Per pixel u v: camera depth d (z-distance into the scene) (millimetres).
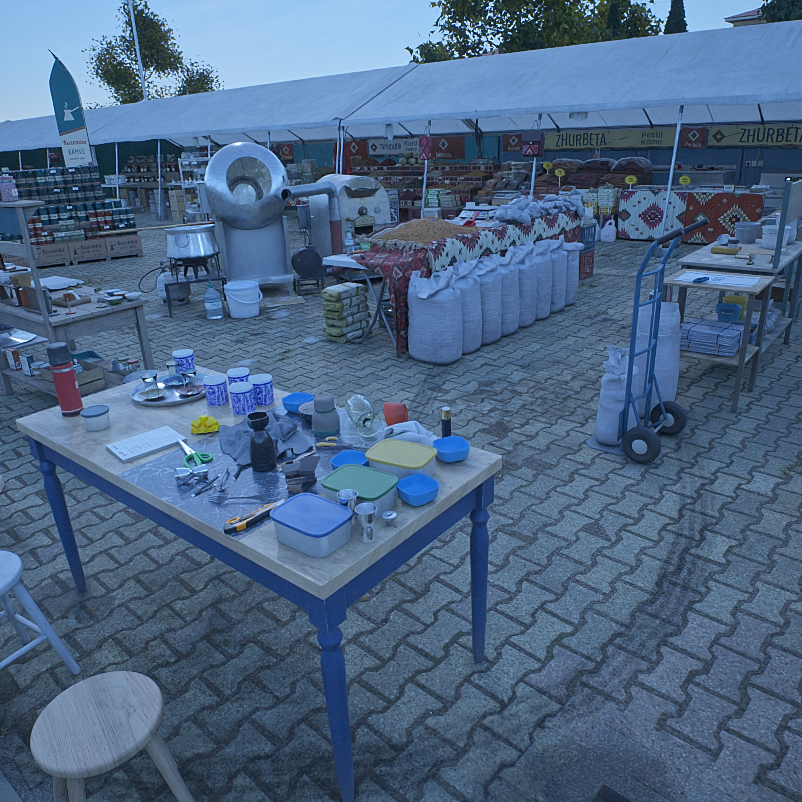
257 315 6781
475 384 4652
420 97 11513
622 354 3681
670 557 2693
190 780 1842
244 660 2267
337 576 1444
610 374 3475
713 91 8071
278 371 5099
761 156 11812
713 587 2509
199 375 2684
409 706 2053
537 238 6598
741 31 9278
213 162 6827
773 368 4681
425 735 1950
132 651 2330
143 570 2779
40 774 1871
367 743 1932
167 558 2850
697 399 4218
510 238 6186
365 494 1627
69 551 2568
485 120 14540
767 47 8716
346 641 2336
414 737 1945
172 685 2173
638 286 3204
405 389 4618
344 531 1536
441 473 1853
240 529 1621
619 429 3466
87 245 10371
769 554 2683
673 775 1784
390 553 1658
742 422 3867
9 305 4335
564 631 2329
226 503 1750
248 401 2301
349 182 7875
